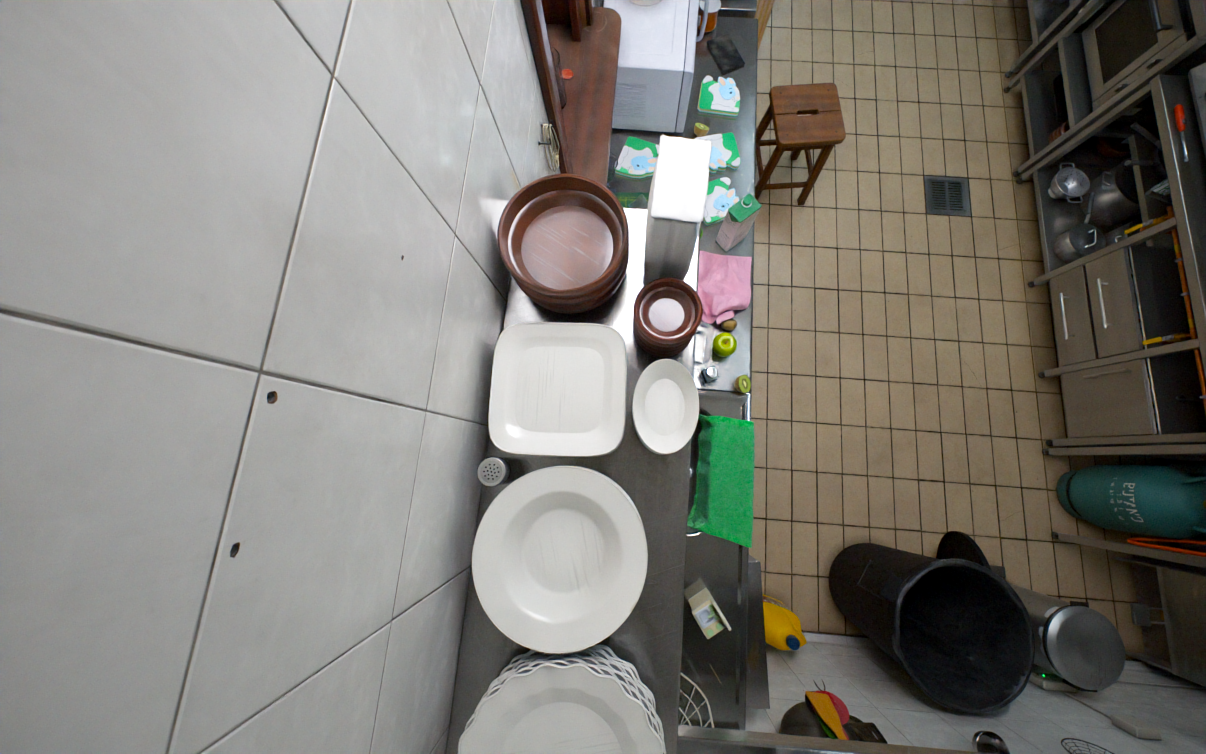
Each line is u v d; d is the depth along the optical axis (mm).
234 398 227
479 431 602
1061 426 2175
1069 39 2216
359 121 308
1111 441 1865
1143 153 2022
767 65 2612
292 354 263
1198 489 1660
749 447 1324
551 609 524
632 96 1397
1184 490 1668
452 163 459
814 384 2229
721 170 1516
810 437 2176
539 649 501
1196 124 1731
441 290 455
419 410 428
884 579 1623
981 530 2082
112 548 177
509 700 493
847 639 1991
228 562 230
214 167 207
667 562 600
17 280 145
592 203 622
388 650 401
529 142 746
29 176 146
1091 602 2015
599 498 538
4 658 148
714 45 1613
